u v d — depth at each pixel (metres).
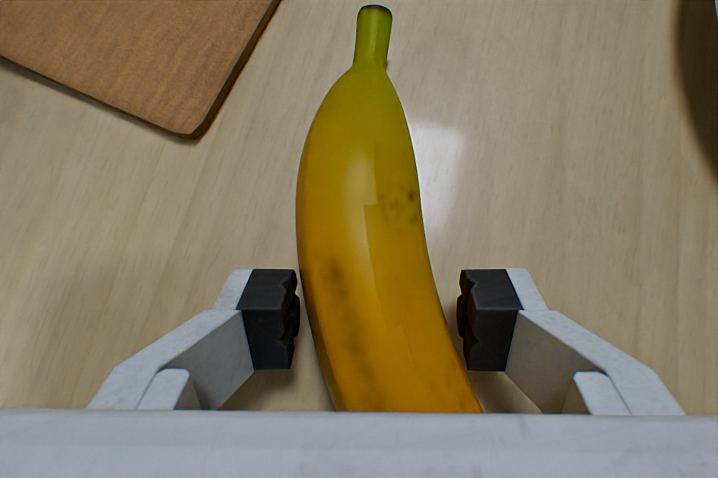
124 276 0.123
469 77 0.133
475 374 0.114
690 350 0.114
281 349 0.094
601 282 0.119
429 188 0.126
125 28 0.134
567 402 0.071
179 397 0.068
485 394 0.113
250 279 0.097
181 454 0.051
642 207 0.123
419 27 0.137
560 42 0.135
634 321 0.116
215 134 0.131
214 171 0.129
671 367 0.113
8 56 0.131
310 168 0.097
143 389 0.069
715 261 0.119
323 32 0.138
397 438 0.052
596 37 0.135
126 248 0.124
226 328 0.085
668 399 0.065
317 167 0.097
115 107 0.130
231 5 0.135
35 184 0.129
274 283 0.095
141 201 0.127
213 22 0.134
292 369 0.116
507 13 0.137
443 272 0.120
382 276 0.090
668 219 0.122
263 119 0.132
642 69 0.132
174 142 0.131
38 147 0.132
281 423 0.055
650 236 0.121
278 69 0.135
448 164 0.127
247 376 0.095
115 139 0.132
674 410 0.063
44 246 0.125
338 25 0.138
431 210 0.124
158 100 0.129
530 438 0.052
